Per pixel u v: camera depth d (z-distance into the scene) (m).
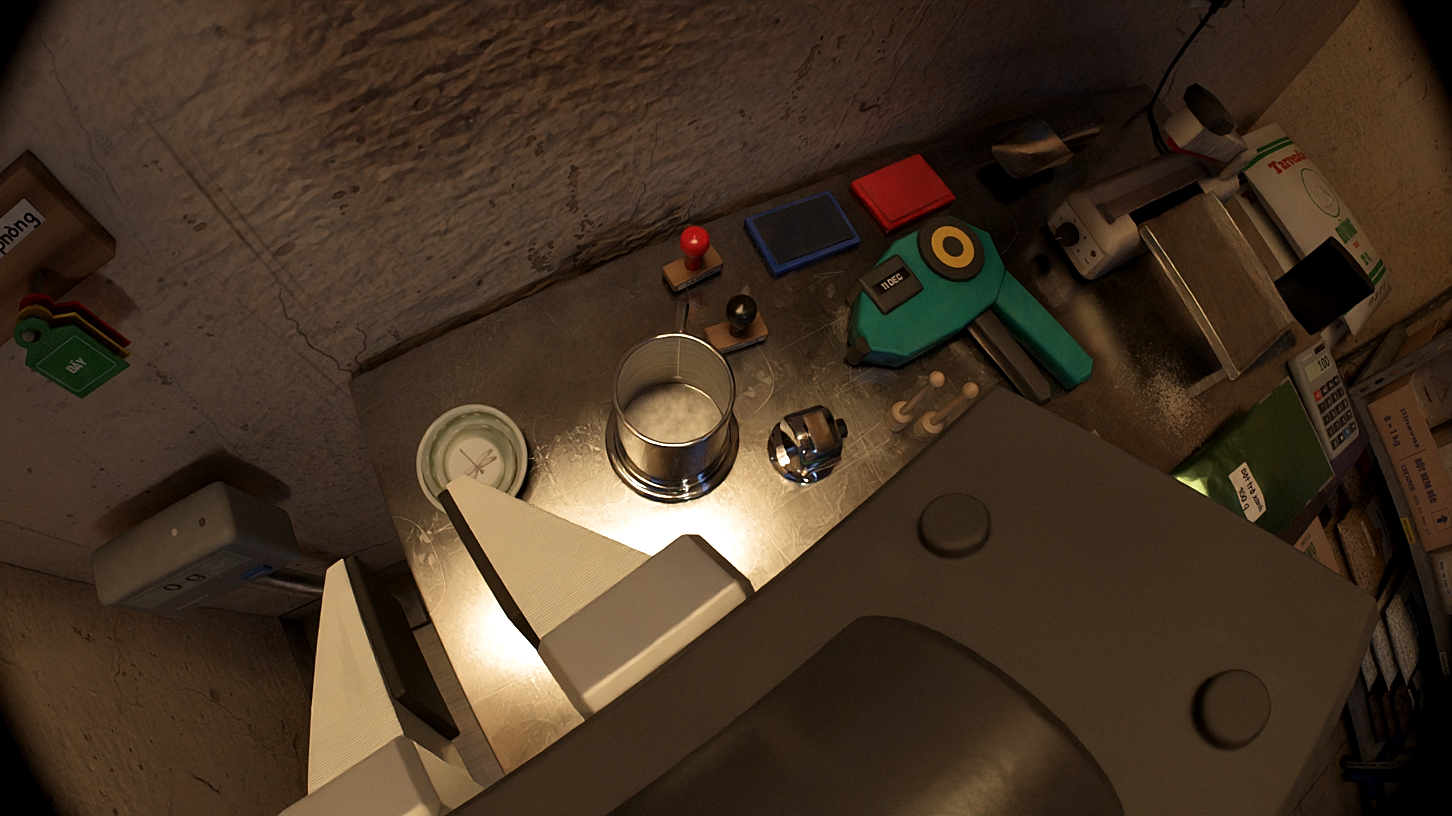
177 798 0.591
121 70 0.228
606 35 0.414
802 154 0.669
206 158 0.316
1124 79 0.830
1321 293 0.623
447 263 0.550
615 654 0.064
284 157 0.356
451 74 0.378
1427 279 1.057
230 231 0.377
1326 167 1.263
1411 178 1.005
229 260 0.398
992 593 0.051
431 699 0.077
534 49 0.395
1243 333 0.592
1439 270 1.009
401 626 0.088
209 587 0.588
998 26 0.593
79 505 0.495
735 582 0.068
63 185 0.251
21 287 0.262
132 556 0.499
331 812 0.055
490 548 0.083
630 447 0.509
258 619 1.088
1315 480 0.580
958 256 0.619
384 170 0.419
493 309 0.651
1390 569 1.302
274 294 0.457
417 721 0.071
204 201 0.341
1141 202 0.631
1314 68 1.157
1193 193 0.652
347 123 0.365
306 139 0.356
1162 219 0.630
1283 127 1.346
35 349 0.257
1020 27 0.609
